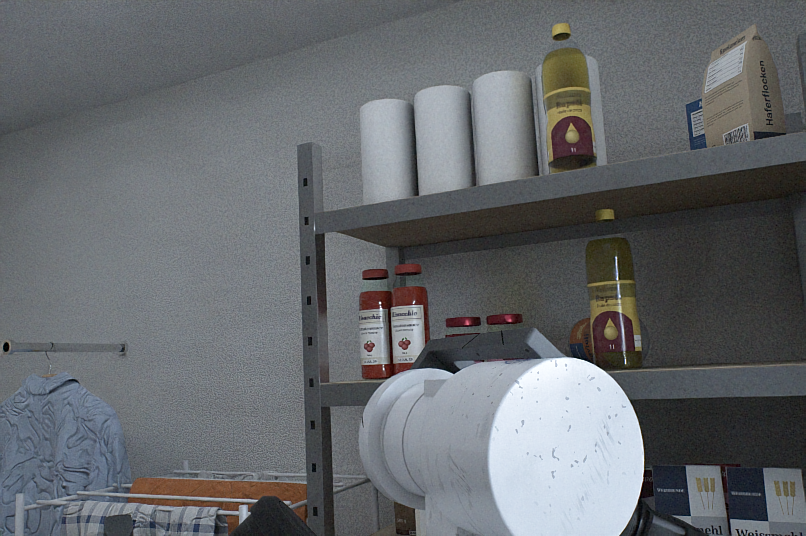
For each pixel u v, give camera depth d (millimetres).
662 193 1212
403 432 279
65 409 1704
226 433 1824
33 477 1757
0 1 1553
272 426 1762
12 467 1756
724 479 1149
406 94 1690
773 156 952
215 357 1867
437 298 1597
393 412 294
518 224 1423
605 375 235
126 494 1462
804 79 944
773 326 1290
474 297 1557
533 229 1485
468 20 1637
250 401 1800
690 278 1362
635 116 1442
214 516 1222
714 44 1388
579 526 221
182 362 1916
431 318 1598
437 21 1674
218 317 1877
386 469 297
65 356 2126
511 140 1239
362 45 1763
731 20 1379
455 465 226
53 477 1731
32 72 1913
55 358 2145
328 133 1780
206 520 1225
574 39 1517
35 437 1762
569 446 224
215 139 1949
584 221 1425
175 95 2036
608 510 227
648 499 1205
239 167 1900
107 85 2021
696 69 1398
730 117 1028
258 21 1697
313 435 1229
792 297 1281
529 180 1103
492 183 1243
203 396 1871
